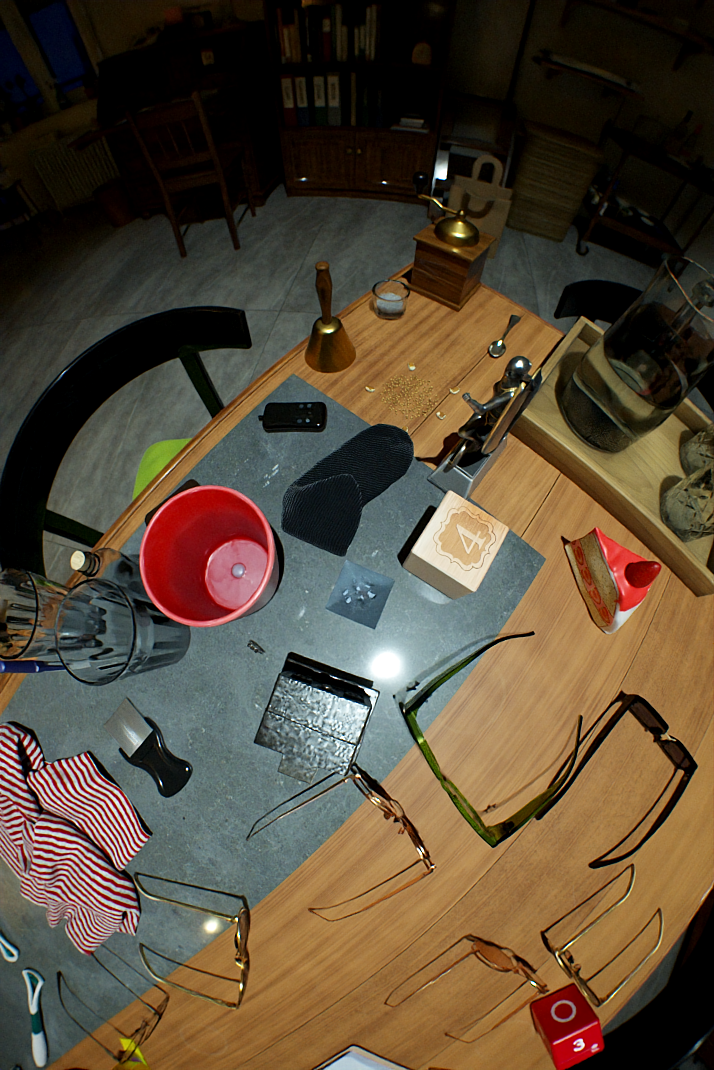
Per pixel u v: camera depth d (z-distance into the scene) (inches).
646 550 13.82
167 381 51.83
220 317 17.50
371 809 10.98
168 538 10.76
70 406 17.65
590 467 13.24
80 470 47.30
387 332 16.95
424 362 16.39
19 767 9.48
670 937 8.05
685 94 29.54
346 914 9.57
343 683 10.78
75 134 49.54
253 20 32.84
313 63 37.87
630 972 6.89
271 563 9.69
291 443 14.96
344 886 9.98
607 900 9.23
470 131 55.09
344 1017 7.69
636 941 8.26
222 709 11.91
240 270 60.17
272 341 53.96
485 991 8.06
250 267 60.39
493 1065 6.34
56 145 50.08
